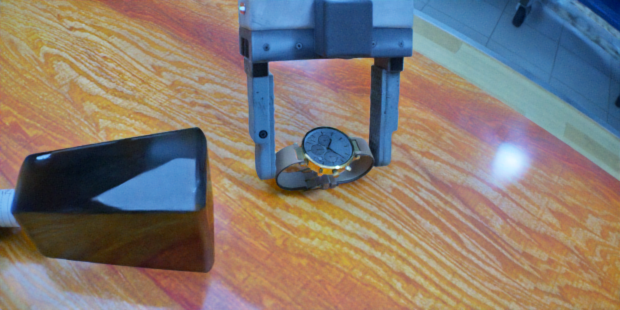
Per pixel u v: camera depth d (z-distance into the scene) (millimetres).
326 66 468
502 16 2053
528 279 361
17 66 405
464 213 390
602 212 419
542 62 1894
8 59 409
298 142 405
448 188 403
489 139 448
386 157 366
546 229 395
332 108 435
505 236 383
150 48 445
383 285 340
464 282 351
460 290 347
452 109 463
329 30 287
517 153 444
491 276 358
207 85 427
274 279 330
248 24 298
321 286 332
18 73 401
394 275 346
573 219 407
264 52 303
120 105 398
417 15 1901
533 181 426
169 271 319
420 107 456
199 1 500
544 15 2164
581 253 385
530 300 350
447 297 342
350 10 286
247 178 376
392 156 414
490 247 374
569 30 2136
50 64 413
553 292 357
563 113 1712
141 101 404
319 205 372
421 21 1881
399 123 439
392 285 341
